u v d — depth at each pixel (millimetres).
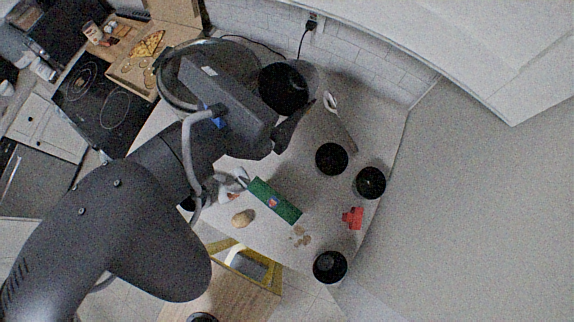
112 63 721
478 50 137
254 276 1146
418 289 259
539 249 109
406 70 567
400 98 687
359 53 612
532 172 148
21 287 52
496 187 201
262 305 561
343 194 623
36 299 52
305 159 651
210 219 601
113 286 1280
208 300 561
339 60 684
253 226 598
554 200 111
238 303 561
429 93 579
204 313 539
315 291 1340
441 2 129
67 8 624
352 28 538
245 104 196
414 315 229
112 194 96
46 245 68
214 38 560
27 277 55
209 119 241
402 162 603
